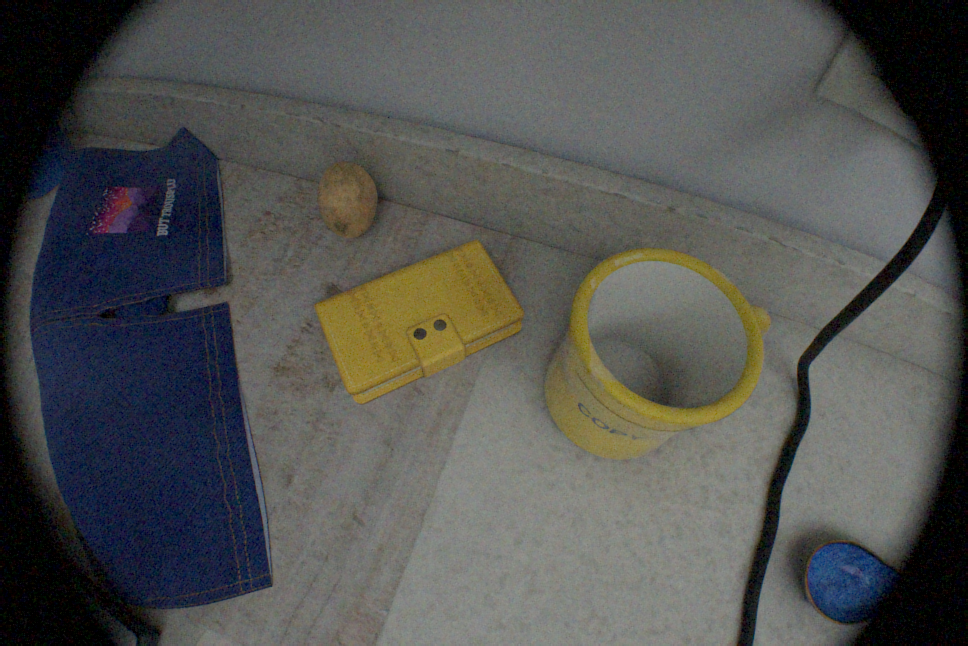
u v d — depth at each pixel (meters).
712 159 0.227
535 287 0.290
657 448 0.242
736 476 0.235
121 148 0.353
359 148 0.281
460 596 0.207
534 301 0.285
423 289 0.262
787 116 0.189
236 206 0.318
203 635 0.192
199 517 0.209
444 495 0.229
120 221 0.282
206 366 0.252
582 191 0.251
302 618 0.198
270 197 0.322
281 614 0.199
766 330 0.201
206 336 0.262
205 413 0.234
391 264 0.295
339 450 0.237
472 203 0.292
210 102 0.283
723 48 0.175
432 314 0.254
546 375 0.249
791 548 0.216
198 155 0.337
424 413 0.248
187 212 0.308
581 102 0.226
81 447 0.191
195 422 0.229
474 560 0.215
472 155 0.256
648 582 0.210
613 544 0.219
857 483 0.231
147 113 0.314
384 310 0.255
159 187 0.321
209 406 0.237
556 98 0.229
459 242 0.304
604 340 0.262
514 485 0.232
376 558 0.213
